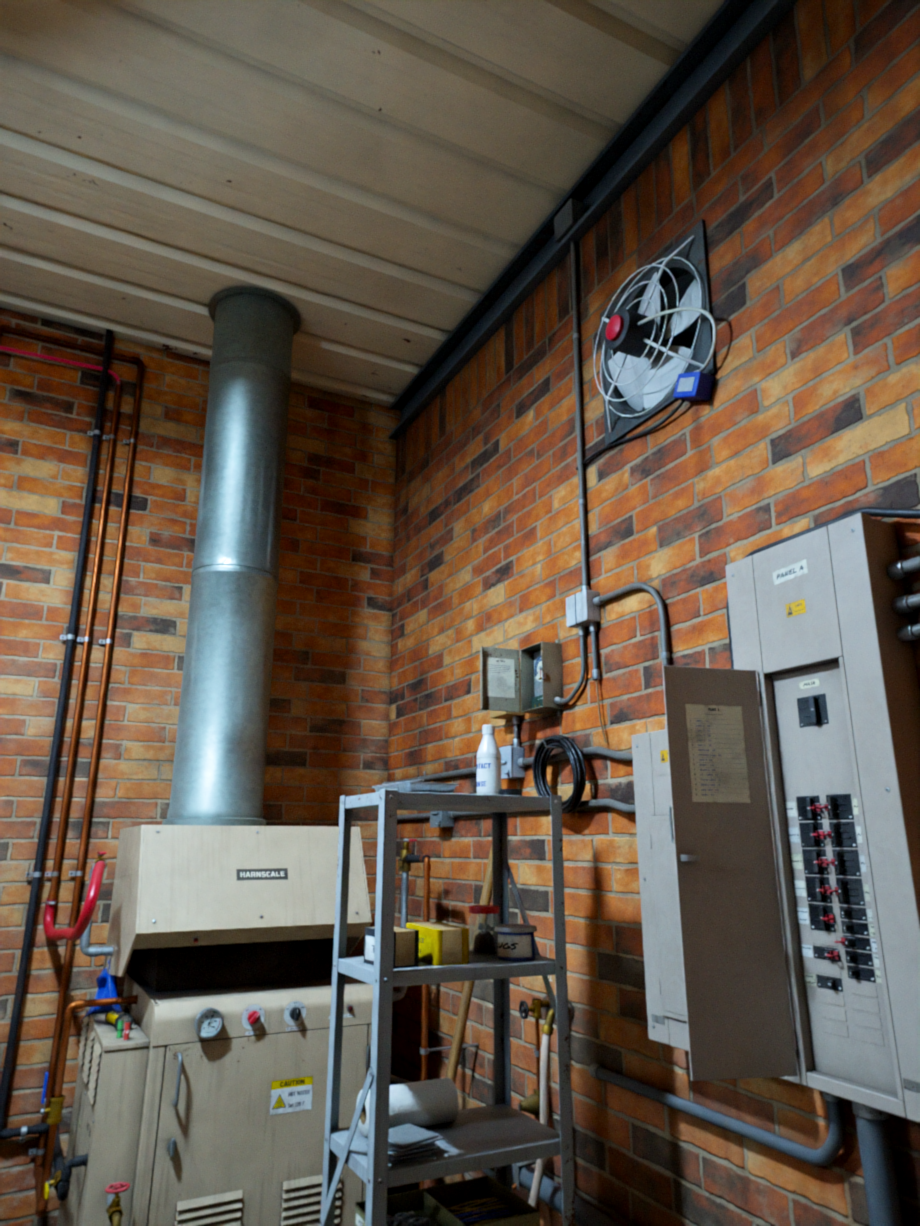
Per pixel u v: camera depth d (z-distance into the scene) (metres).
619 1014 2.241
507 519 3.148
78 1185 2.539
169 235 3.176
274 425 3.393
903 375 1.714
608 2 2.350
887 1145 1.499
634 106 2.628
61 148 2.841
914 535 1.645
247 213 3.107
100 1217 2.359
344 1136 1.888
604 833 2.389
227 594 3.127
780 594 1.787
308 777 3.720
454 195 2.972
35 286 3.476
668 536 2.300
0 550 3.380
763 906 1.675
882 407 1.747
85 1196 2.365
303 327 3.718
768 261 2.096
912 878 1.456
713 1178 1.899
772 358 2.040
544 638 2.807
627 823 2.304
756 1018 1.614
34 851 3.186
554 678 2.660
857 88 1.923
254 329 3.436
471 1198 2.008
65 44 2.450
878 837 1.519
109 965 2.952
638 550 2.410
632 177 2.659
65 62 2.504
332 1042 1.958
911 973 1.438
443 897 3.231
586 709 2.541
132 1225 2.344
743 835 1.705
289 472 4.032
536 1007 2.495
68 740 3.326
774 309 2.056
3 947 3.075
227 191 2.963
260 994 2.654
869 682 1.572
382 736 3.924
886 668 1.559
